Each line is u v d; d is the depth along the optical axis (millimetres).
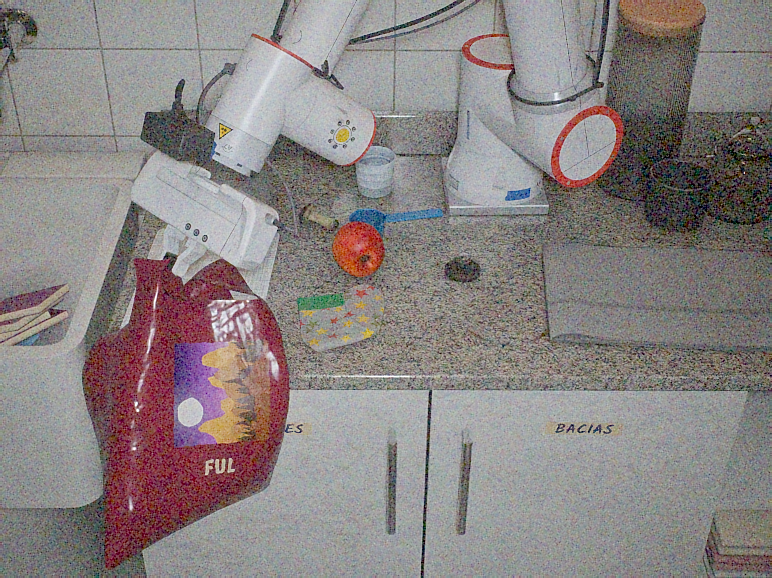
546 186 1663
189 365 1268
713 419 1380
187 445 1266
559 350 1342
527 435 1395
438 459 1420
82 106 1710
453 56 1663
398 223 1575
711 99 1709
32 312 1665
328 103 1248
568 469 1432
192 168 1248
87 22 1628
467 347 1346
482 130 1536
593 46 1655
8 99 1702
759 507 1524
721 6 1618
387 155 1641
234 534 1504
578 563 1545
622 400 1360
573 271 1462
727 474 1558
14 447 1440
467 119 1546
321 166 1707
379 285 1450
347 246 1419
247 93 1193
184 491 1269
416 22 1329
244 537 1508
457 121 1705
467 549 1525
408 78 1685
